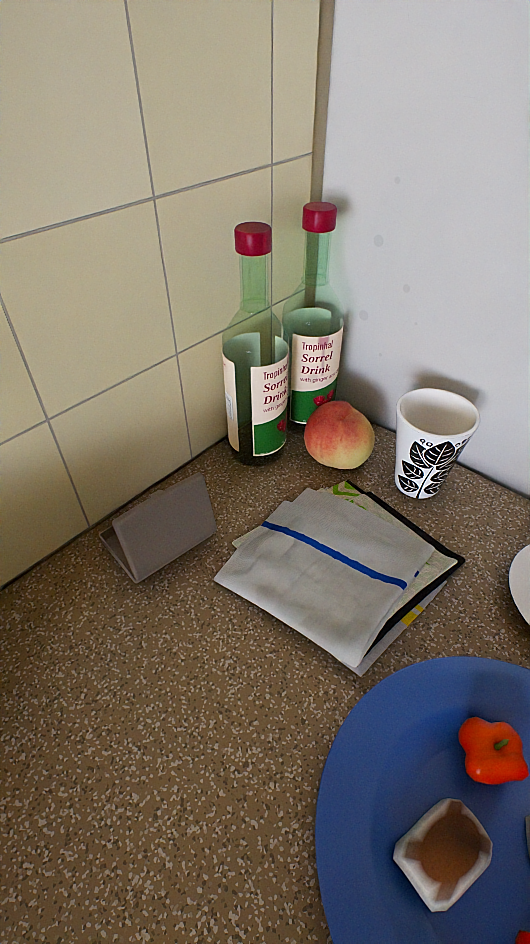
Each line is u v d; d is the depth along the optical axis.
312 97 0.501
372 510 0.556
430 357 0.581
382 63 0.455
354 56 0.468
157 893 0.327
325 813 0.340
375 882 0.317
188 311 0.510
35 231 0.363
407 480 0.561
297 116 0.498
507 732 0.359
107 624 0.465
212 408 0.613
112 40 0.343
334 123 0.514
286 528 0.531
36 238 0.366
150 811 0.359
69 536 0.532
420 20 0.419
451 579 0.501
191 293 0.502
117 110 0.367
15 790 0.369
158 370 0.517
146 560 0.470
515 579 0.478
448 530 0.546
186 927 0.315
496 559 0.518
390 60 0.450
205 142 0.434
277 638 0.455
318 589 0.472
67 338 0.422
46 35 0.314
